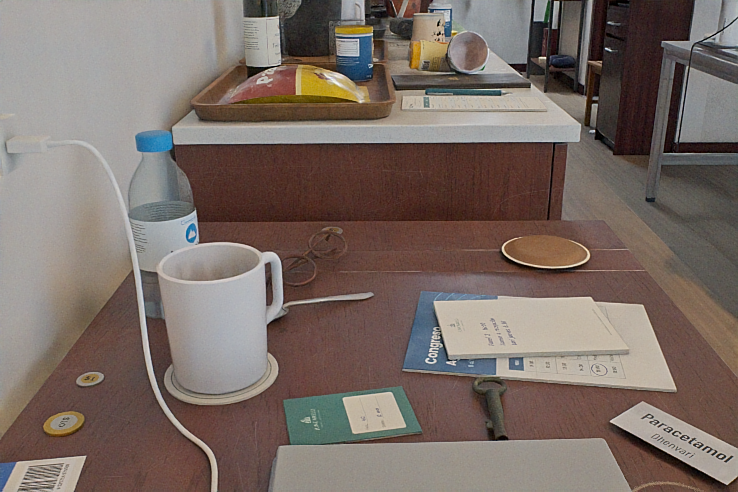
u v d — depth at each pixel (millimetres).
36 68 640
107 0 809
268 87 1023
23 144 463
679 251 2812
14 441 508
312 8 1581
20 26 611
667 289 2494
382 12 2649
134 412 540
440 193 1024
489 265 790
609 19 4217
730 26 2646
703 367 591
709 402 545
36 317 638
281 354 618
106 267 805
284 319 677
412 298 716
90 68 761
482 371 584
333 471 446
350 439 505
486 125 982
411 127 984
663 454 489
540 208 1030
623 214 3218
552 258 776
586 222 914
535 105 1082
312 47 1615
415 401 550
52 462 485
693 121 4066
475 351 603
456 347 610
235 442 506
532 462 451
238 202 1032
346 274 772
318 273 775
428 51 1372
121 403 551
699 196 3448
